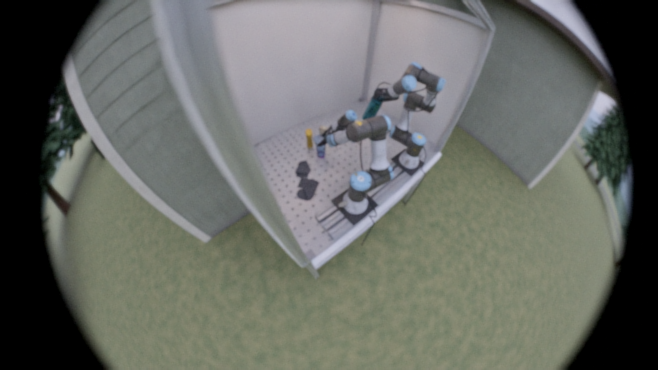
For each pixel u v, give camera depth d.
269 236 1.641
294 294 1.327
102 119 0.310
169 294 1.087
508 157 2.354
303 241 0.810
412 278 1.422
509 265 1.364
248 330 1.073
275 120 1.189
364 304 1.293
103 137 0.354
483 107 2.377
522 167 2.146
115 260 1.026
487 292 1.227
